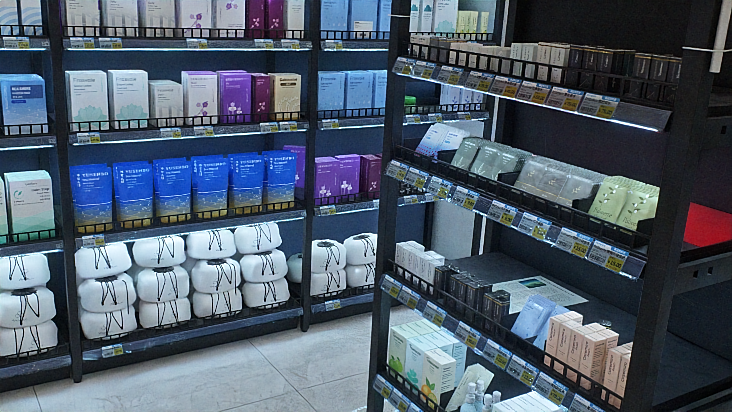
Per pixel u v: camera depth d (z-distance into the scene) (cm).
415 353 179.2
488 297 153.5
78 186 244.5
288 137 320.6
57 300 282.9
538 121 184.6
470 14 310.7
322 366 277.9
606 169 168.2
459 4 342.6
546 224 132.8
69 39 225.6
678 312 156.2
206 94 257.1
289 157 284.3
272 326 300.1
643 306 117.1
